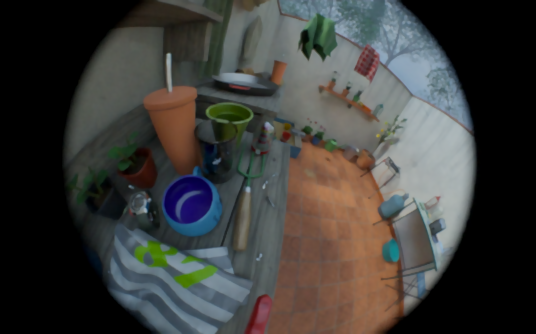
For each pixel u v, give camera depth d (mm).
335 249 938
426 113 859
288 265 781
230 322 77
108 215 86
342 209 1322
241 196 228
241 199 221
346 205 1383
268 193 273
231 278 121
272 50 1369
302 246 924
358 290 597
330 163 1945
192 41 188
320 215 1200
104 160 117
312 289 637
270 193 274
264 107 396
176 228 127
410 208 993
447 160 509
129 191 159
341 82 1499
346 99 1545
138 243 81
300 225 1073
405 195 1054
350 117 1867
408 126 1274
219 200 182
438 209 523
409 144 1245
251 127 457
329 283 679
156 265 82
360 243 1010
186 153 197
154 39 138
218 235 182
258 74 694
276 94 581
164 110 118
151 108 106
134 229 121
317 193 1412
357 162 2209
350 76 1385
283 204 262
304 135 1800
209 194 222
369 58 693
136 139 210
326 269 781
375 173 1981
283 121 2188
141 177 152
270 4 563
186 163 212
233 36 486
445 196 465
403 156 1356
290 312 476
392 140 1549
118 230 72
